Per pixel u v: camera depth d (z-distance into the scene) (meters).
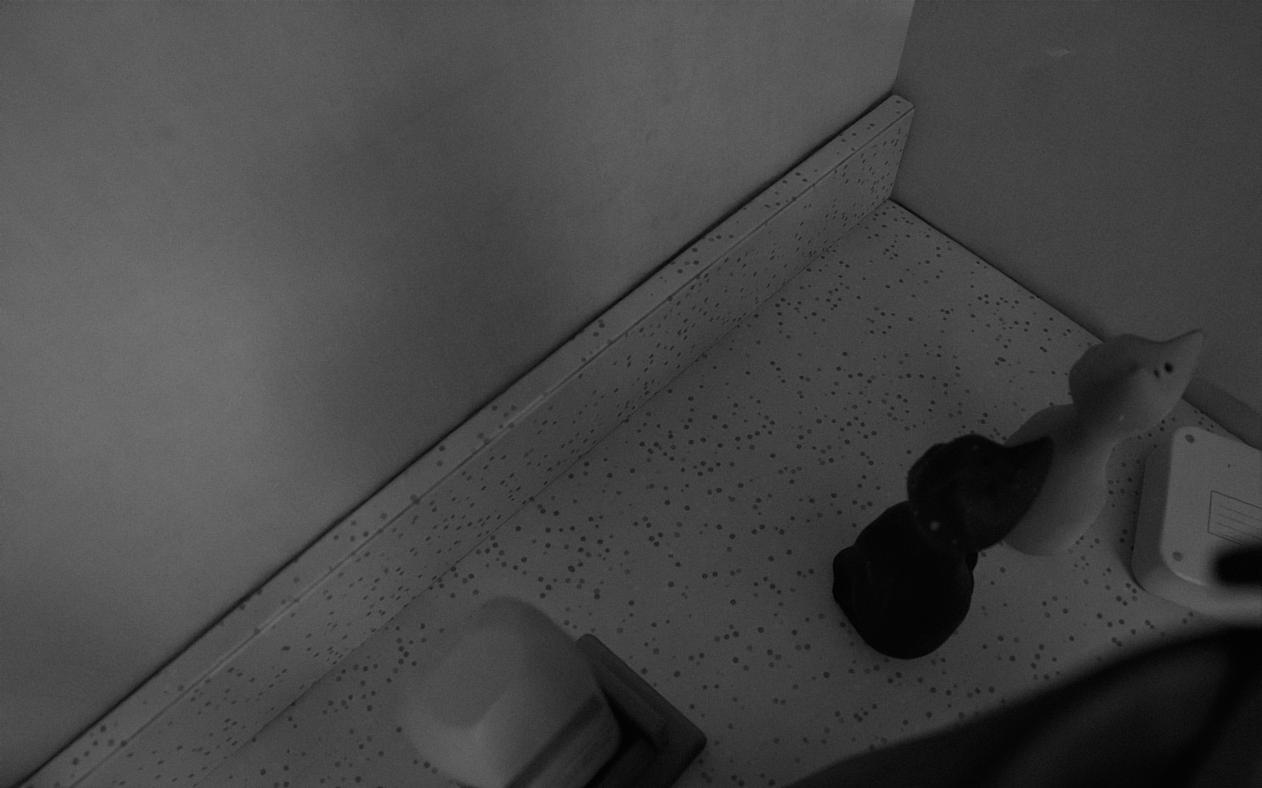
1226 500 0.274
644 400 0.331
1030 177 0.321
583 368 0.277
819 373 0.340
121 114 0.126
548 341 0.278
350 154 0.168
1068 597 0.284
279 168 0.157
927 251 0.372
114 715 0.220
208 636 0.232
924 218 0.387
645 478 0.319
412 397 0.242
